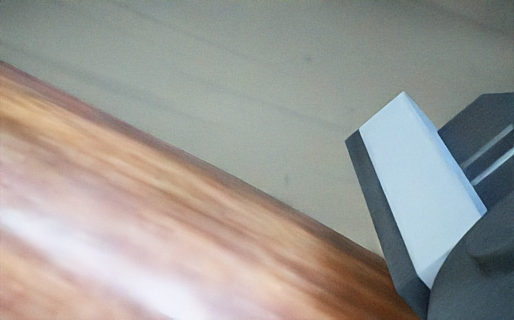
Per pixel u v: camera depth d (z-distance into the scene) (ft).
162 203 0.270
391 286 0.294
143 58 0.422
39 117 0.273
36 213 0.256
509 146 0.269
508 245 0.181
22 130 0.267
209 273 0.264
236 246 0.272
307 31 0.400
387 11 0.390
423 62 0.394
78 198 0.262
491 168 0.268
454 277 0.197
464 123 0.304
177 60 0.418
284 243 0.281
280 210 0.296
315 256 0.284
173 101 0.425
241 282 0.266
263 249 0.275
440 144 0.282
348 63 0.401
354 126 0.410
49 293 0.251
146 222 0.265
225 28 0.408
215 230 0.272
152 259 0.260
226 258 0.268
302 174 0.423
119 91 0.430
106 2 0.417
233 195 0.288
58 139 0.270
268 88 0.413
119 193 0.267
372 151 0.296
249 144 0.424
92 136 0.277
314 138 0.416
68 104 0.288
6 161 0.261
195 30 0.412
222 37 0.410
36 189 0.259
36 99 0.281
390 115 0.309
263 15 0.402
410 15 0.388
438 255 0.217
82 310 0.252
